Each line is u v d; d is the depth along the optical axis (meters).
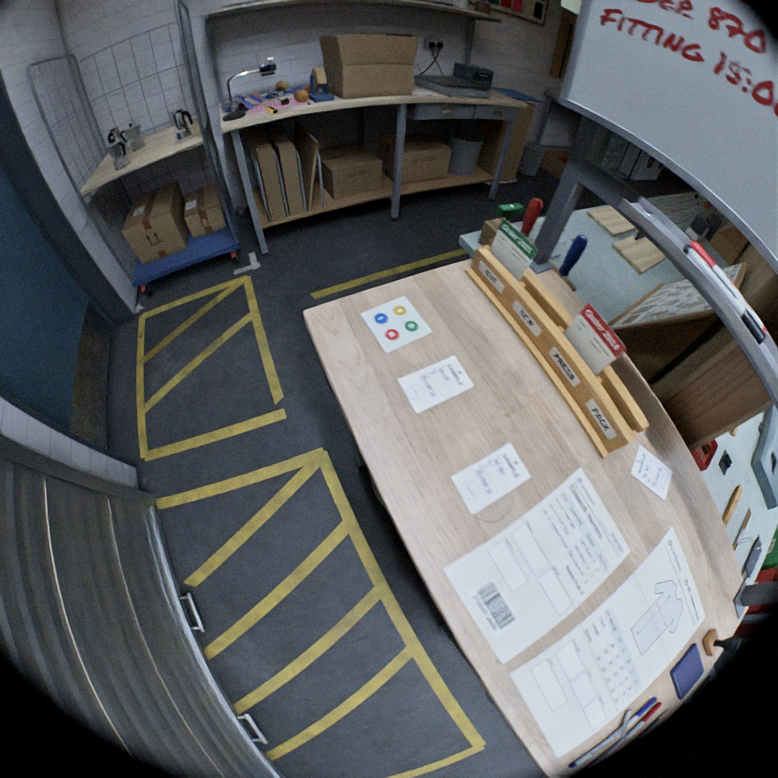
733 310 0.159
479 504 0.289
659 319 0.460
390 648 0.723
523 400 0.364
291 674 0.630
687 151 0.186
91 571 0.474
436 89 1.564
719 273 0.184
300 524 1.031
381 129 2.235
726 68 0.087
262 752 0.321
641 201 0.269
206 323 1.602
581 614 0.192
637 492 0.272
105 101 1.151
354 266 1.868
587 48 0.229
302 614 0.805
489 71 1.716
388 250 1.961
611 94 0.240
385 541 0.999
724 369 0.240
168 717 0.248
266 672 0.624
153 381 1.372
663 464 0.287
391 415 0.356
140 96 1.267
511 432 0.339
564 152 2.994
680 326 0.417
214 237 1.801
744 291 0.323
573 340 0.356
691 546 0.201
